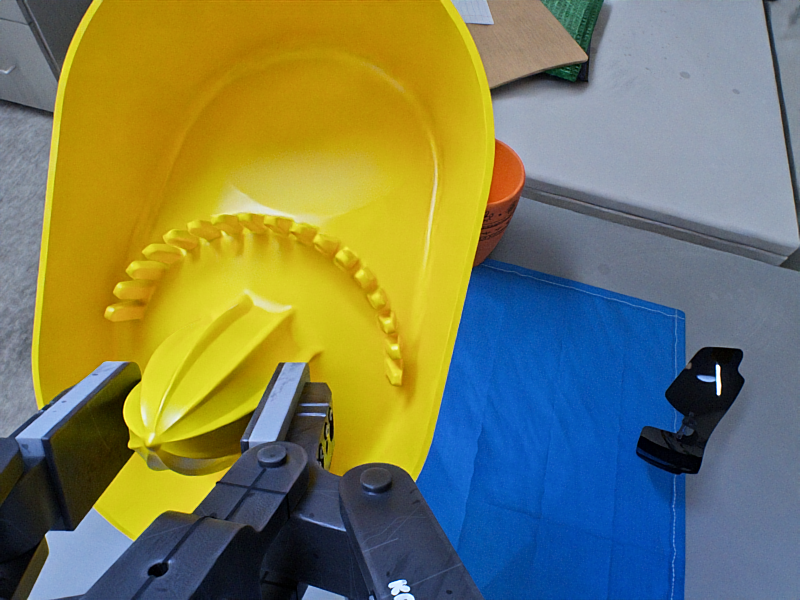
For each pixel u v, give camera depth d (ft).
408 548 0.248
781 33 2.702
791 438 1.462
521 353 1.514
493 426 1.406
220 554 0.224
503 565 1.247
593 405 1.457
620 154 1.936
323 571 0.298
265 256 0.554
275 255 0.554
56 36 4.755
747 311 1.653
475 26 2.068
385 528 0.260
